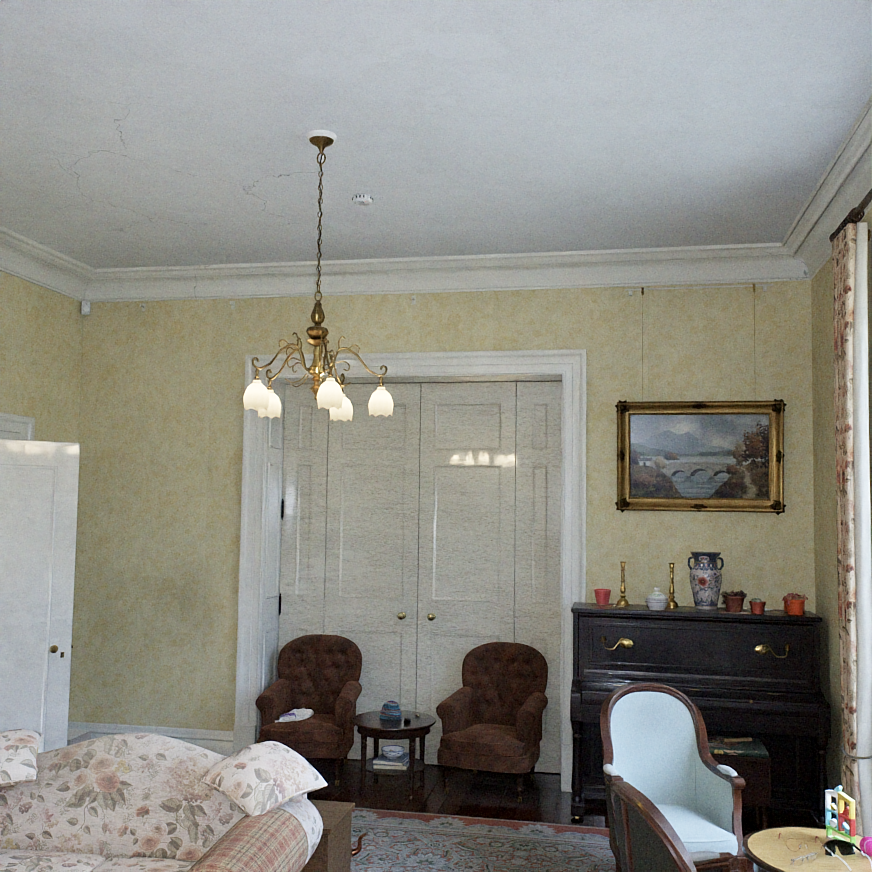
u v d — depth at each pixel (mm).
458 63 3680
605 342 6468
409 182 5033
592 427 6446
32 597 5800
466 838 5351
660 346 6394
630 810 3014
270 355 6891
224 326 7026
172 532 6995
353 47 3566
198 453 6997
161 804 3962
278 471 7141
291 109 4130
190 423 7026
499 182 5013
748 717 5466
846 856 3555
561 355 6489
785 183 4983
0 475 5725
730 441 6203
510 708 6512
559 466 6819
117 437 7134
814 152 4552
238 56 3654
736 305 6315
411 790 6007
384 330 6782
